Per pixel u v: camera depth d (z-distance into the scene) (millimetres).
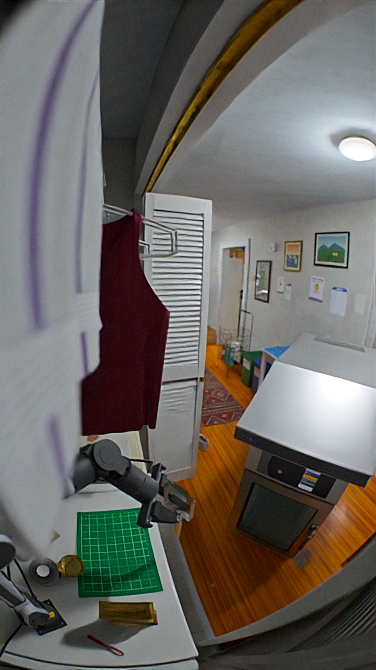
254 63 211
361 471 532
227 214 3221
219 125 929
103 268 531
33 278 70
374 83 269
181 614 327
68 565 424
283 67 396
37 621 188
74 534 535
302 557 1019
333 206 1903
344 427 671
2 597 162
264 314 3450
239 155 1284
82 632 240
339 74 320
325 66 310
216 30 138
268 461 1010
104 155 1090
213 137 1073
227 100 357
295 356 1072
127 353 612
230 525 1259
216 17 106
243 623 651
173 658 198
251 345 3873
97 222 206
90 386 613
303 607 127
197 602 819
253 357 3492
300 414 774
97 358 243
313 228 2261
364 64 203
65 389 102
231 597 836
